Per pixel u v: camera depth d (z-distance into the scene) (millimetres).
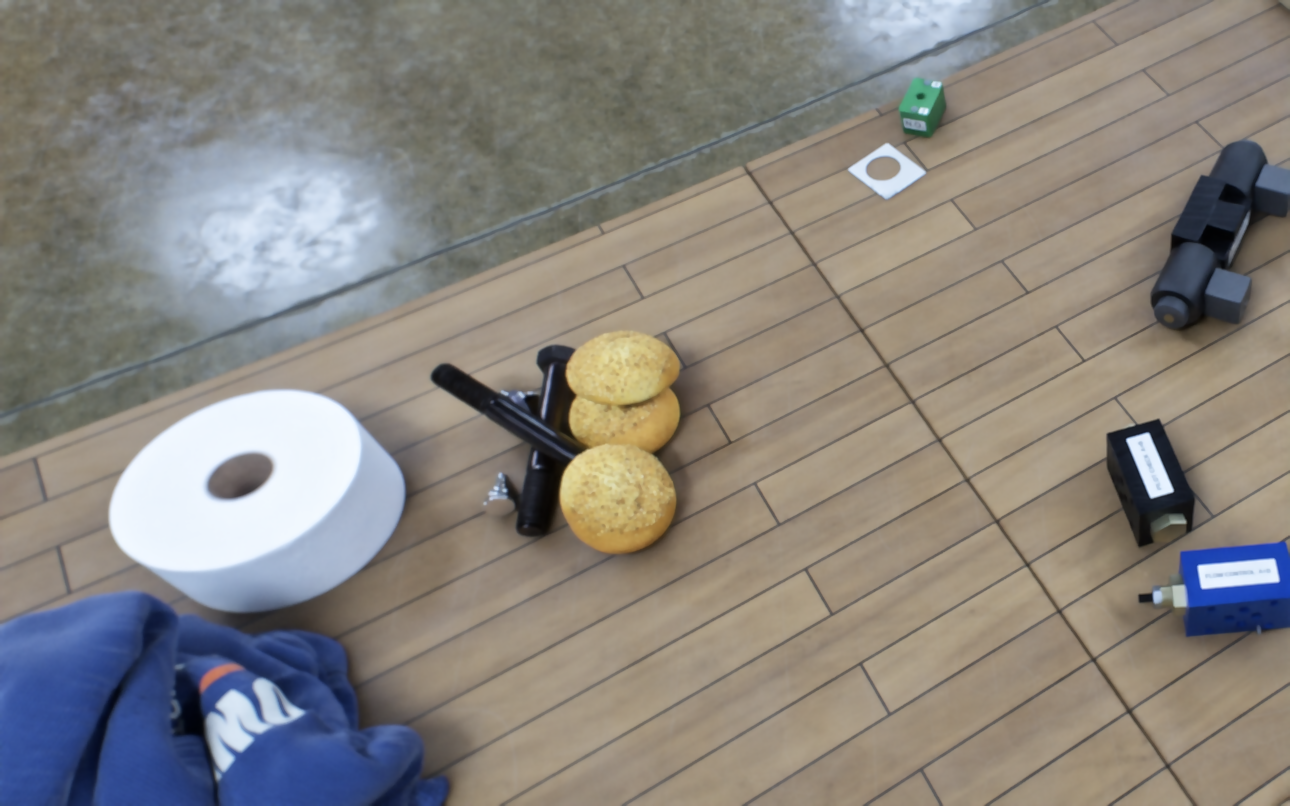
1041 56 1168
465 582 866
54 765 666
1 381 2114
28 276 2240
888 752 787
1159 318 961
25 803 658
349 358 979
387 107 2477
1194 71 1150
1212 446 913
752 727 800
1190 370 954
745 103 2475
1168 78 1146
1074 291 1002
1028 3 2634
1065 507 886
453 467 920
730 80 2514
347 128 2445
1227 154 1029
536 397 940
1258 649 820
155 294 2214
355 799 717
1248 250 1023
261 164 2391
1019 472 904
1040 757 783
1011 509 886
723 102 2478
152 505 838
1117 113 1121
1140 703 801
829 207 1063
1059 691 807
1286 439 915
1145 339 972
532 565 872
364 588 866
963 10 2626
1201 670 813
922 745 789
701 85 2507
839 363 966
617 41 2585
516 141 2421
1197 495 889
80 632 707
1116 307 992
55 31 2598
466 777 789
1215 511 881
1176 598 807
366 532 866
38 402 2089
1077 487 895
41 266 2252
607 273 1024
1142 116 1118
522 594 859
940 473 905
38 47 2571
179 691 732
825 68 2531
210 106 2479
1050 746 787
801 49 2565
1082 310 991
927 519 883
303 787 704
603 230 1052
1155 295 958
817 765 784
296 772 705
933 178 1080
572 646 836
